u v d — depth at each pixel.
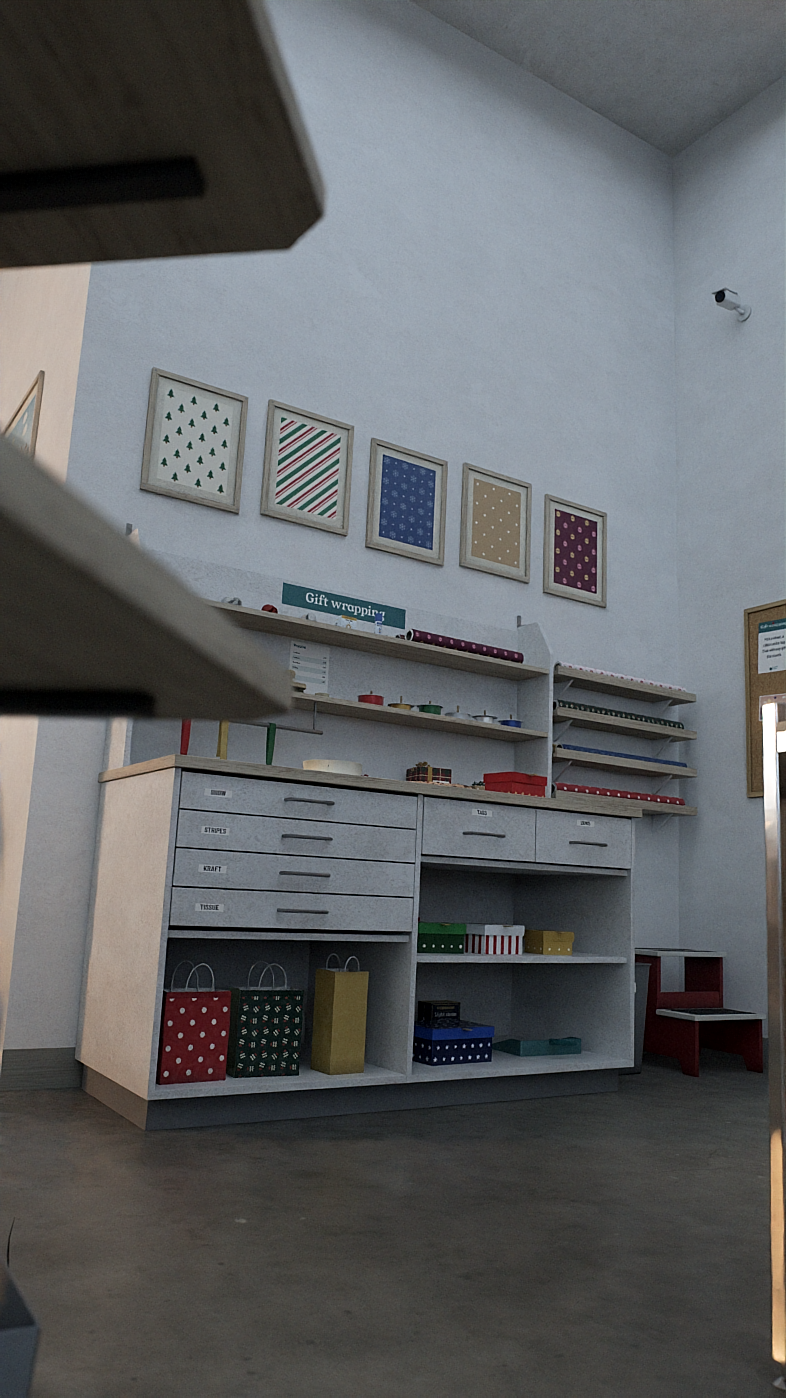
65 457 3.143
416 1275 1.572
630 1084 3.347
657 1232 1.832
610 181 4.670
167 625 0.374
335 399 3.675
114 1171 2.057
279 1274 1.549
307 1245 1.683
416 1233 1.770
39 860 2.908
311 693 3.448
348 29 3.939
